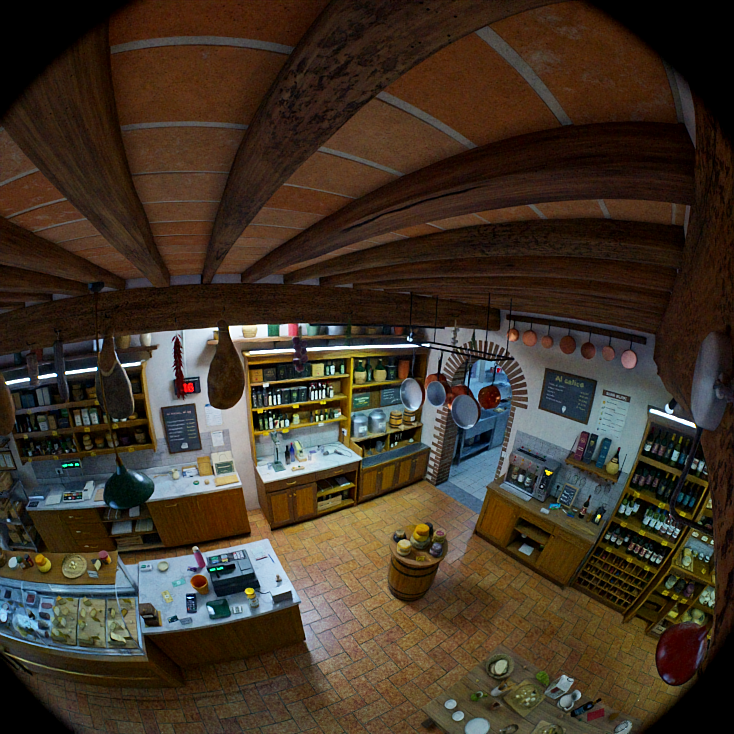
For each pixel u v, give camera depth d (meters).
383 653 1.857
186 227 0.634
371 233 0.611
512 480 3.284
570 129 0.160
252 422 3.388
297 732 0.948
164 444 3.026
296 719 1.083
